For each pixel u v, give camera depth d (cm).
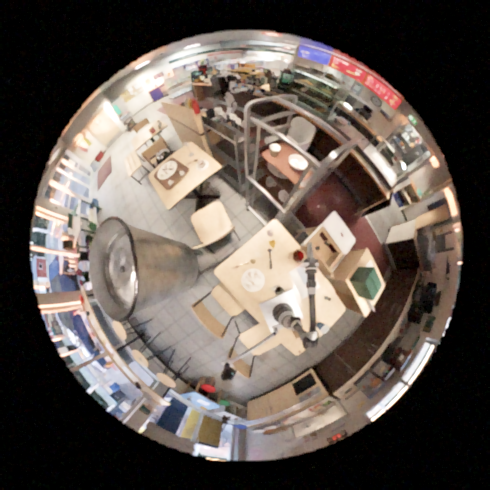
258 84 123.5
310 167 53.9
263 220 190.1
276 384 155.5
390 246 162.2
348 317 170.5
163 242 92.5
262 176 127.2
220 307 176.2
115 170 212.7
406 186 149.2
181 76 160.2
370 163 112.7
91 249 53.0
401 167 223.4
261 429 57.1
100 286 57.8
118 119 164.9
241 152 123.9
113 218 54.4
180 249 117.3
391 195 109.6
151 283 65.2
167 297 94.7
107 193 203.8
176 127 141.3
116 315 51.6
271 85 119.9
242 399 149.0
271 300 104.5
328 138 144.8
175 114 101.2
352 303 117.7
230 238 187.3
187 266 119.5
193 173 120.5
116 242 72.8
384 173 105.1
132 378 69.1
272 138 155.0
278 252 110.8
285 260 110.0
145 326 169.7
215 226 143.1
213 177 199.2
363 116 119.3
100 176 214.7
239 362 101.5
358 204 193.8
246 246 111.5
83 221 151.2
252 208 192.3
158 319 172.4
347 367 103.3
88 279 111.3
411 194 143.4
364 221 190.4
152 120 237.5
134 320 170.4
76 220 108.1
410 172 109.8
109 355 70.2
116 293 68.1
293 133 149.3
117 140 238.2
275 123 200.7
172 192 118.2
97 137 141.6
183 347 166.8
